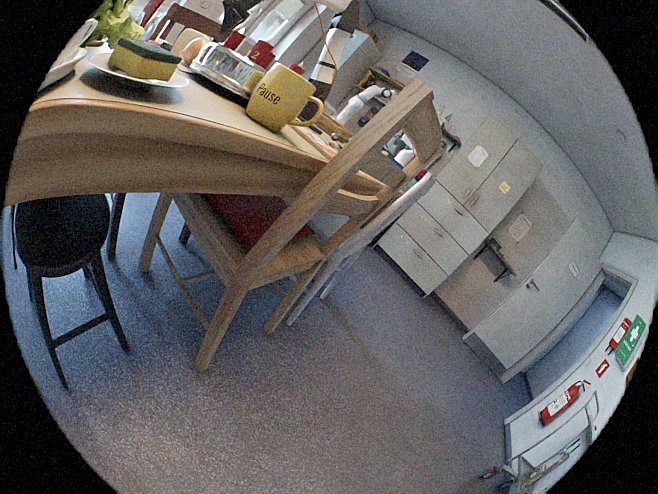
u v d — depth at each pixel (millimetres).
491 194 2141
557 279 1957
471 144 2162
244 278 511
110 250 675
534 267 2333
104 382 390
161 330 681
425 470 792
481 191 2184
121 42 114
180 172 271
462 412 1376
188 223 603
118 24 118
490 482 793
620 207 1245
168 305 772
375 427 917
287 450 625
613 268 1374
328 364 1087
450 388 1550
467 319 2763
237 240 590
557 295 1968
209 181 325
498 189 2101
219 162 313
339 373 1081
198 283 951
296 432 707
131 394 438
